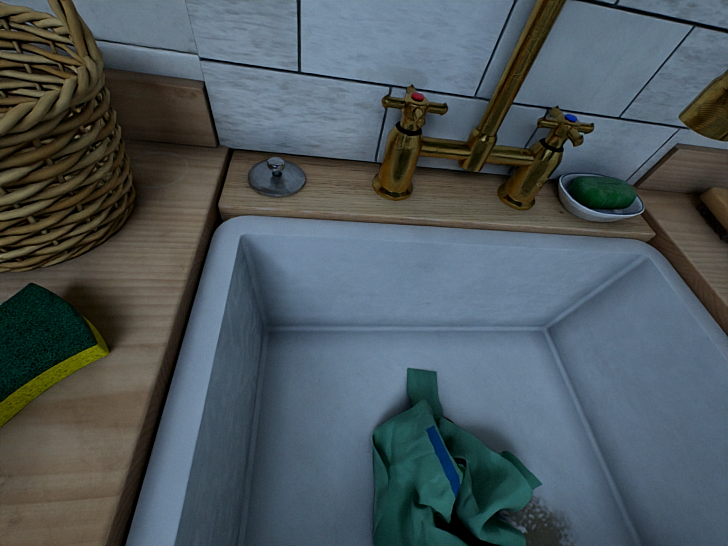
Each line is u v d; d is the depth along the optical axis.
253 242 0.355
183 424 0.229
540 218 0.426
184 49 0.318
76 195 0.233
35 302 0.216
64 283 0.255
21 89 0.283
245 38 0.302
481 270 0.437
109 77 0.314
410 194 0.404
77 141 0.216
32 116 0.182
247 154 0.403
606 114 0.395
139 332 0.242
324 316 0.509
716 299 0.383
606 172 0.472
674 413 0.396
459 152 0.365
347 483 0.416
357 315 0.515
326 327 0.538
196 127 0.361
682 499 0.384
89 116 0.219
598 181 0.431
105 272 0.266
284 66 0.324
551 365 0.570
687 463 0.380
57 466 0.189
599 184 0.425
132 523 0.194
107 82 0.316
